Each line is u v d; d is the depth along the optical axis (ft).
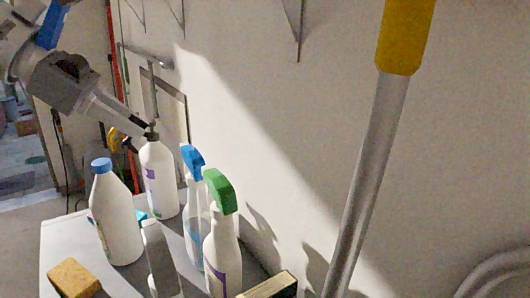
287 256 1.680
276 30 1.306
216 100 2.045
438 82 0.760
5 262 5.049
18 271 4.903
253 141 1.719
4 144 10.213
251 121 1.686
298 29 1.169
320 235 1.367
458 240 0.798
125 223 1.828
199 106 2.362
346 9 0.961
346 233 0.685
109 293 1.722
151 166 2.176
